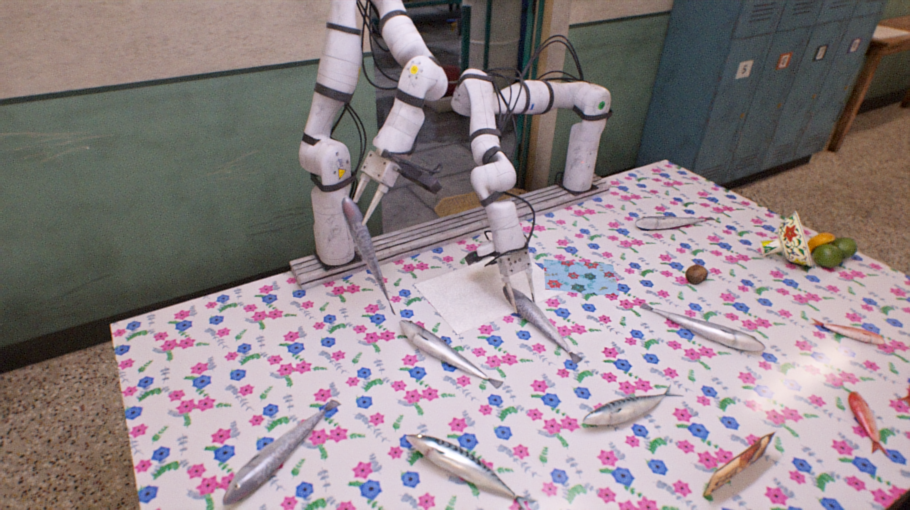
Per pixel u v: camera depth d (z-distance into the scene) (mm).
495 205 1323
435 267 1564
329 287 1484
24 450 1888
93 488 1779
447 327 1364
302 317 1385
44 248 2009
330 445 1085
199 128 2063
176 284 2330
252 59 2034
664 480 1036
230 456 1062
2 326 2074
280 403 1167
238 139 2154
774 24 2799
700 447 1096
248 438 1096
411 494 1004
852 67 3374
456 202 3295
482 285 1498
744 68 2854
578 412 1160
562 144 3044
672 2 2922
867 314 1431
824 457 1084
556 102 1636
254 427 1117
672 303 1453
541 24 2812
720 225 1771
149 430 1108
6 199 1875
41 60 1735
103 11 1750
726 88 2869
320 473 1036
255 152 2213
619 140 3261
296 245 2524
